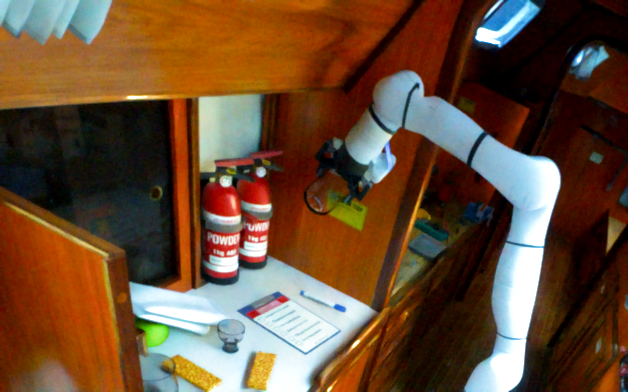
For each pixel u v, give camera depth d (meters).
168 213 1.006
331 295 1.332
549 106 2.522
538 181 0.775
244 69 0.698
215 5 0.540
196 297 1.026
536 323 3.617
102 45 0.480
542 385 2.946
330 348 1.161
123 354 0.419
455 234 2.106
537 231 0.882
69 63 0.471
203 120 0.948
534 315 3.706
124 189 1.007
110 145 0.863
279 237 1.321
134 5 0.463
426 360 2.759
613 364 1.774
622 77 3.807
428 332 2.614
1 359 0.510
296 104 1.085
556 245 5.187
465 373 2.804
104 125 0.838
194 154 0.914
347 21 0.782
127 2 0.454
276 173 1.207
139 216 1.038
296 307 1.226
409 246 1.795
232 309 1.137
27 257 0.390
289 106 1.093
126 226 1.069
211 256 1.095
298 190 1.215
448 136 0.814
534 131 2.572
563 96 4.677
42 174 0.767
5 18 0.315
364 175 1.132
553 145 4.961
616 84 3.846
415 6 0.896
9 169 0.745
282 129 1.132
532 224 0.880
